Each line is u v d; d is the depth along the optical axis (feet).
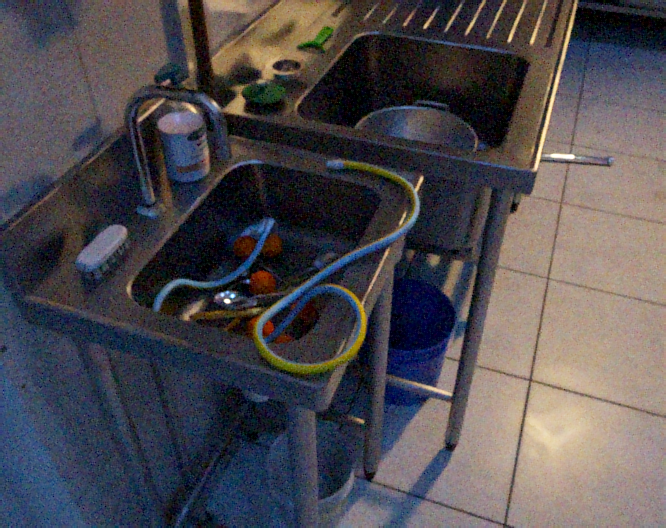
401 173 3.470
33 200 2.704
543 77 4.386
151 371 4.038
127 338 2.626
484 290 4.208
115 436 3.403
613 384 6.016
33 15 2.516
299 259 3.625
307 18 4.959
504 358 6.240
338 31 4.948
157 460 4.396
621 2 11.296
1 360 2.778
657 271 7.198
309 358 2.526
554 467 5.367
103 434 3.679
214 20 3.797
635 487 5.237
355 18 5.190
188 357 2.559
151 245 3.030
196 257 3.340
